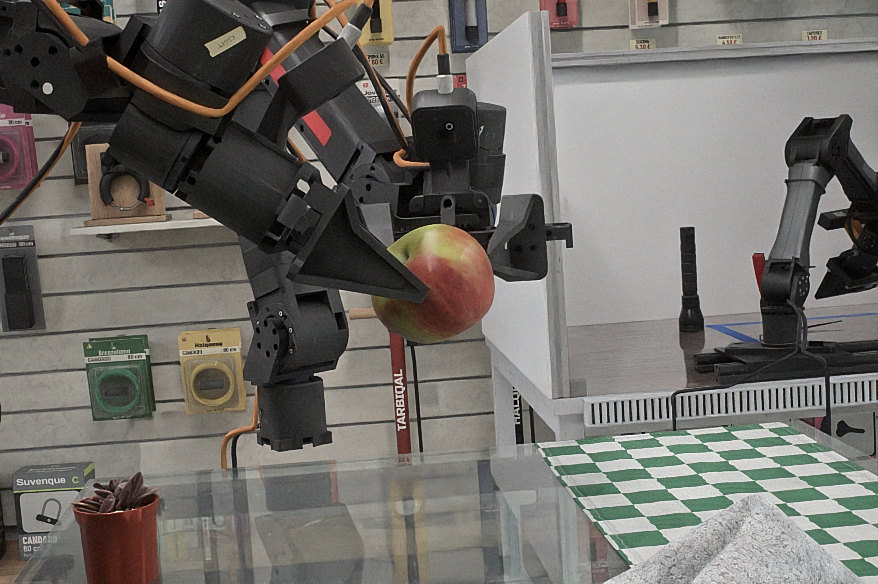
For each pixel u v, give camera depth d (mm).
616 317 3123
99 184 3215
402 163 1009
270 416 1188
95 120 789
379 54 3414
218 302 3437
